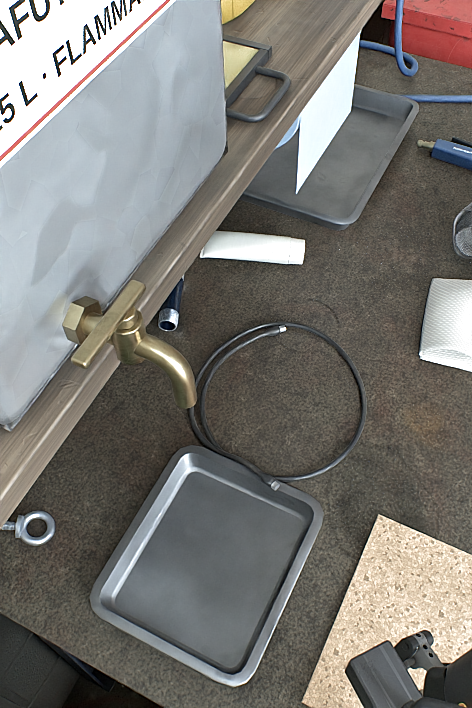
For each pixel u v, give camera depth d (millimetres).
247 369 907
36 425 429
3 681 1148
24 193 343
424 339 910
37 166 344
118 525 787
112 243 440
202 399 873
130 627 693
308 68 644
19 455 417
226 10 677
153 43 399
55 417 432
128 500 805
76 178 379
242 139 586
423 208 1072
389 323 944
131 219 451
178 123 462
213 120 509
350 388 885
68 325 419
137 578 747
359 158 1139
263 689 684
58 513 797
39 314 394
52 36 319
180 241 518
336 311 959
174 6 405
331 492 803
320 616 723
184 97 456
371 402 872
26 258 364
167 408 875
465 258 1010
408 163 1135
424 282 985
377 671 418
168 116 446
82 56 344
